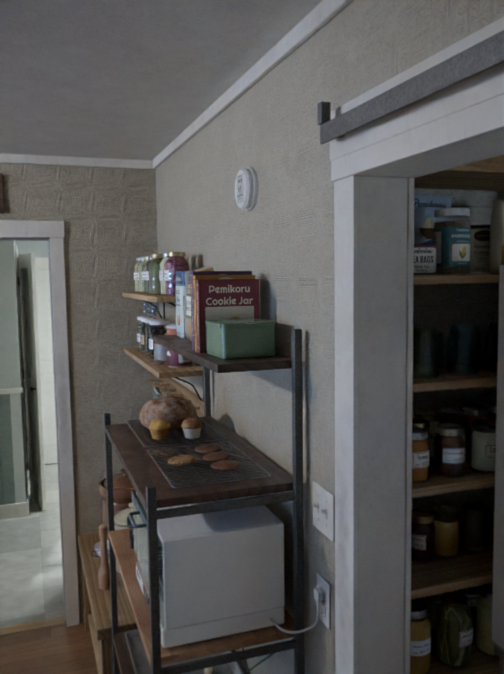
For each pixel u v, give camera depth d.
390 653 1.465
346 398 1.402
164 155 3.041
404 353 1.410
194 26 1.558
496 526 1.591
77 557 3.390
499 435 1.566
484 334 1.964
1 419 4.870
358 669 1.440
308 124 1.555
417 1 1.114
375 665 1.454
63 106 2.266
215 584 1.638
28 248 6.200
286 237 1.718
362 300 1.365
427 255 1.598
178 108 2.316
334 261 1.427
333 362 1.486
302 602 1.674
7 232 3.126
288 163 1.682
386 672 1.466
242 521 1.704
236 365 1.584
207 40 1.652
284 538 1.833
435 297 1.895
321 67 1.475
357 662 1.433
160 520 1.720
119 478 3.193
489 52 0.876
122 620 2.507
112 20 1.514
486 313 1.960
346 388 1.400
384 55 1.221
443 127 1.032
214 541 1.627
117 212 3.308
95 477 3.386
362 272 1.359
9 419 4.889
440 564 1.734
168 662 1.591
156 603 1.543
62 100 2.189
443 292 1.902
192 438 2.062
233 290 1.817
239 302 1.826
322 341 1.536
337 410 1.446
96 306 3.313
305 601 1.708
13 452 4.919
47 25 1.538
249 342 1.671
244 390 2.116
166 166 3.094
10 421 4.893
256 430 2.021
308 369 1.621
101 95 2.136
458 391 1.950
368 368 1.383
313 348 1.587
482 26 0.962
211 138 2.347
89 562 3.022
